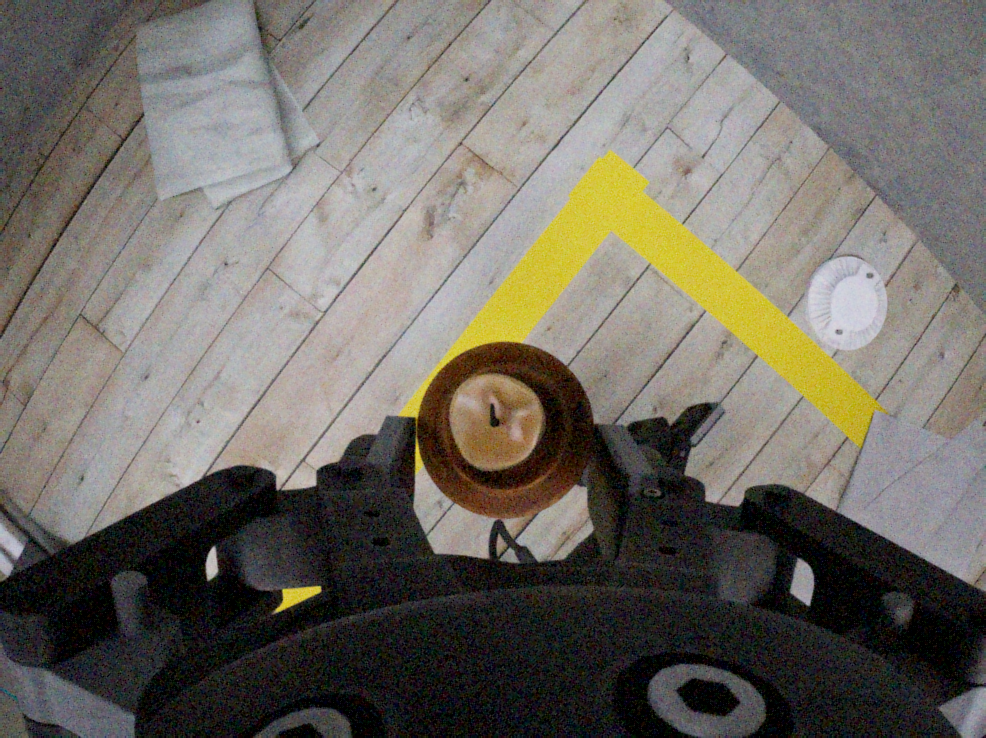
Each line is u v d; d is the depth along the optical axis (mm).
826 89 473
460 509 565
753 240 550
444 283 548
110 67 524
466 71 533
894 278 556
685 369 559
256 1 523
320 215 541
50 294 541
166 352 548
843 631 98
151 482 558
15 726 383
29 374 547
